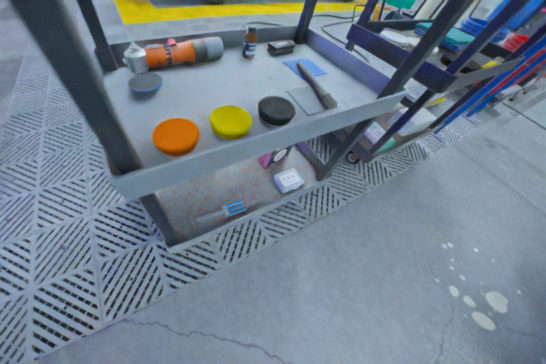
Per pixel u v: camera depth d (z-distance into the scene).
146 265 0.658
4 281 0.590
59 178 0.854
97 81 0.161
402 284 0.680
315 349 0.558
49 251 0.680
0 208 0.723
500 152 1.177
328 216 0.819
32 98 1.158
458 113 1.079
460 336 0.595
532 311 0.649
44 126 0.990
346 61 0.553
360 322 0.605
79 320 0.576
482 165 1.088
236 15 2.230
